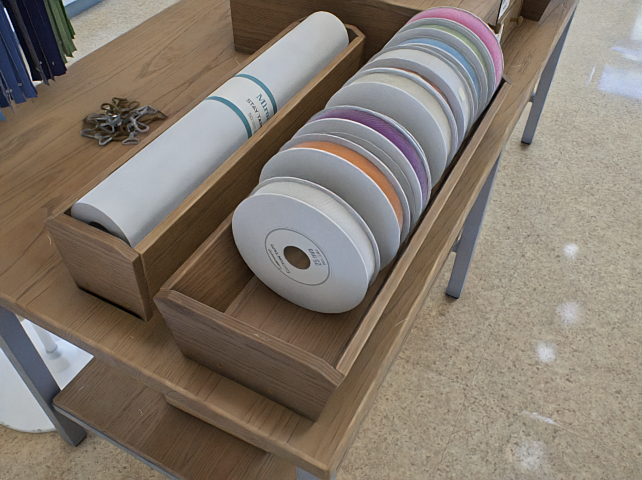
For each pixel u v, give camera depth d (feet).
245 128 2.328
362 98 2.236
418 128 2.200
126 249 1.848
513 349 5.047
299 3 3.099
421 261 2.316
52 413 3.992
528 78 3.328
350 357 1.666
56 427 4.228
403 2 2.835
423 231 2.032
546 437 4.481
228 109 2.288
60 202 2.544
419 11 2.795
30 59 2.754
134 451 3.689
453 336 5.138
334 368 1.639
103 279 2.031
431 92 2.206
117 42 3.590
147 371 1.952
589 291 5.516
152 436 3.699
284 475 3.530
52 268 2.272
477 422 4.563
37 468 4.276
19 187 2.613
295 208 1.763
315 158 1.875
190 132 2.160
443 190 2.184
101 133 2.911
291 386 1.740
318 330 2.027
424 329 5.188
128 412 3.814
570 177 6.722
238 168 2.238
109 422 3.763
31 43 2.661
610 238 6.022
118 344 2.026
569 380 4.835
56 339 4.965
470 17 2.587
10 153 2.789
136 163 2.022
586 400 4.707
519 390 4.765
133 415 3.799
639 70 8.480
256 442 1.858
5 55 2.534
